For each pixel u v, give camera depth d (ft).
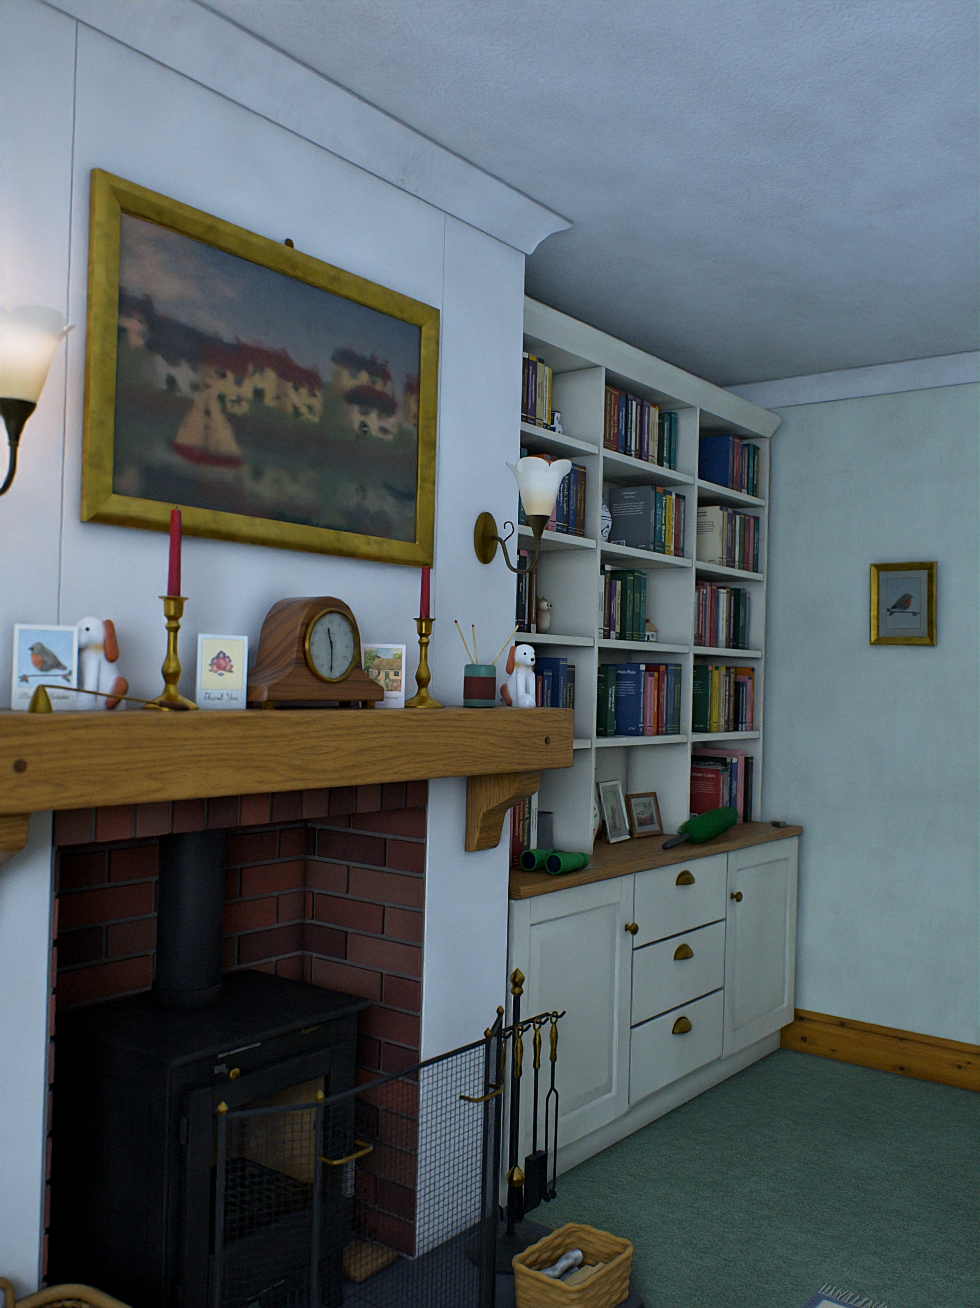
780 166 8.053
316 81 6.971
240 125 6.818
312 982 8.901
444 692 8.381
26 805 5.130
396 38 6.561
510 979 8.336
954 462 12.640
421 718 7.236
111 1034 6.766
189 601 6.577
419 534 8.059
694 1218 9.213
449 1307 7.580
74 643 5.648
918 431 12.885
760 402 13.978
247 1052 6.900
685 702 12.383
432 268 8.208
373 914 8.492
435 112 7.411
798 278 10.263
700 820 11.901
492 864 8.865
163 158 6.394
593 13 6.263
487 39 6.546
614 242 9.533
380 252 7.782
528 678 8.562
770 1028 12.987
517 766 8.050
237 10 6.324
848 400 13.379
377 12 6.308
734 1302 7.979
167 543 6.452
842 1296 8.095
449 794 8.443
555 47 6.611
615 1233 8.928
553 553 11.159
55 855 5.944
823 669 13.482
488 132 7.665
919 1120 11.429
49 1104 5.934
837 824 13.335
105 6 6.008
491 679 8.020
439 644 8.328
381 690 7.230
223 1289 6.669
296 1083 7.111
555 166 8.147
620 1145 10.620
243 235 6.756
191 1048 6.554
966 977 12.432
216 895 7.449
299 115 7.097
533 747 8.199
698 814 13.245
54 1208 7.084
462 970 8.593
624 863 10.393
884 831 13.005
